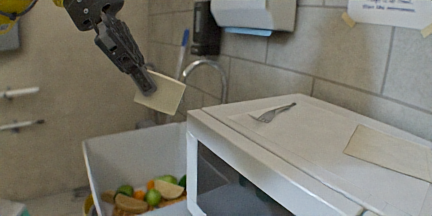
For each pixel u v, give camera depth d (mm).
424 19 371
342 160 300
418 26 386
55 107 1520
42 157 1549
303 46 659
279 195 277
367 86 518
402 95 446
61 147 1628
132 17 1656
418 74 408
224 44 974
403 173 262
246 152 320
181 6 1244
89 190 1774
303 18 639
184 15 1229
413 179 251
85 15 244
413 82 420
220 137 369
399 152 321
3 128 1280
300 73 685
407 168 273
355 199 223
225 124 408
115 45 248
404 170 264
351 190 236
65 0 239
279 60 745
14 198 1460
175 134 1180
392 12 428
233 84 966
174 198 1032
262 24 648
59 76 1475
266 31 671
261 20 638
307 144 343
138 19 1689
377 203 212
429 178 244
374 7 461
